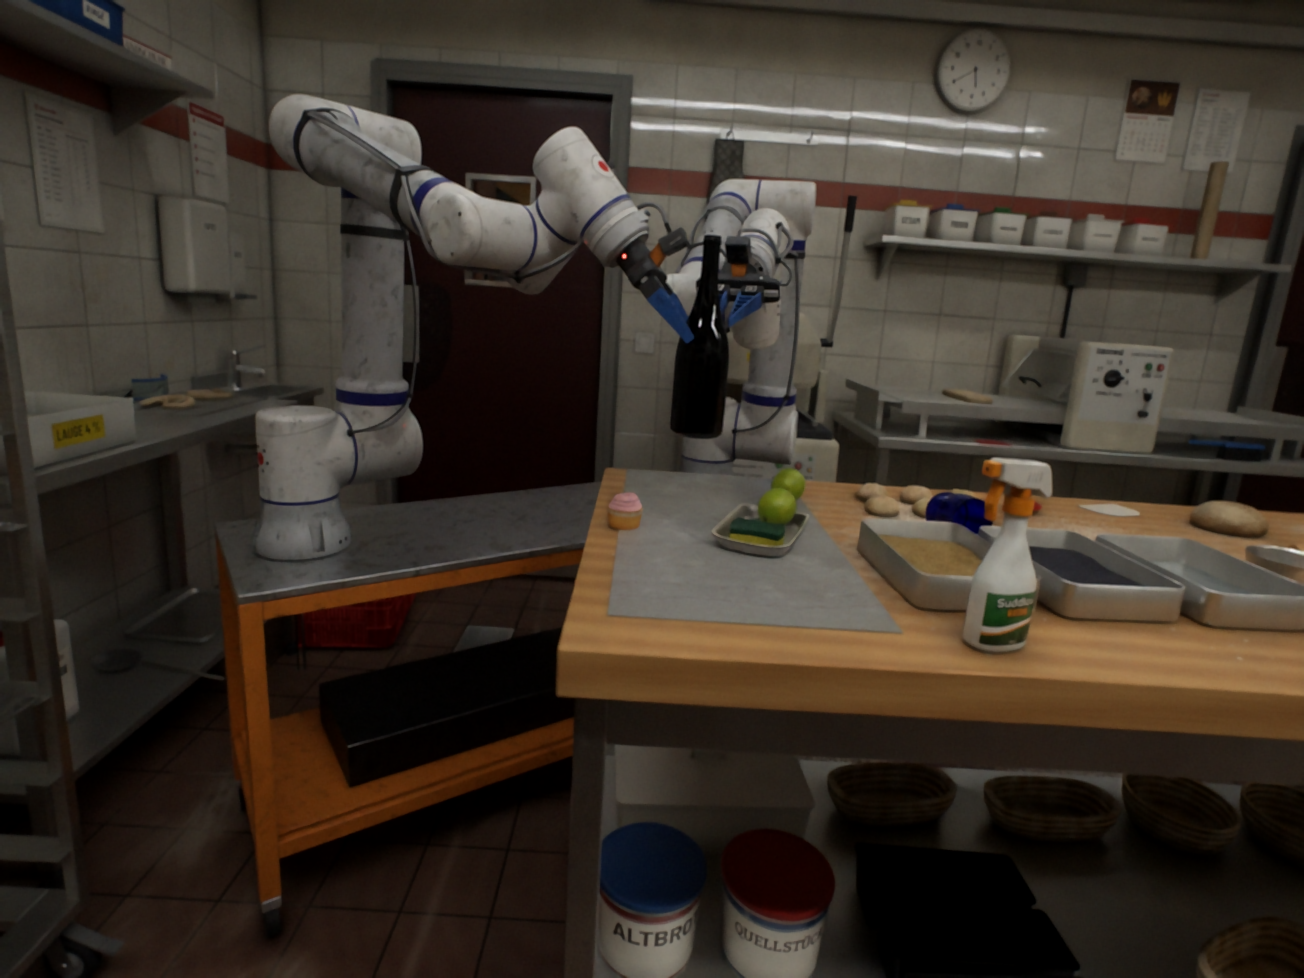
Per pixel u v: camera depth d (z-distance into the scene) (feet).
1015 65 9.695
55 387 6.579
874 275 10.291
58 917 4.253
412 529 5.605
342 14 9.563
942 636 2.940
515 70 9.458
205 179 8.568
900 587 3.358
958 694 2.669
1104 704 2.678
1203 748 2.866
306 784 5.190
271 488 4.764
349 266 4.902
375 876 5.356
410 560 4.969
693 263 5.133
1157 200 10.061
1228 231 10.151
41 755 4.820
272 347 10.396
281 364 10.574
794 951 3.767
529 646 6.774
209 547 9.135
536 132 9.818
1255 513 4.771
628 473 5.331
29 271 6.234
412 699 5.757
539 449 10.787
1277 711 2.684
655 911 3.672
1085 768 2.886
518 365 10.514
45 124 6.287
